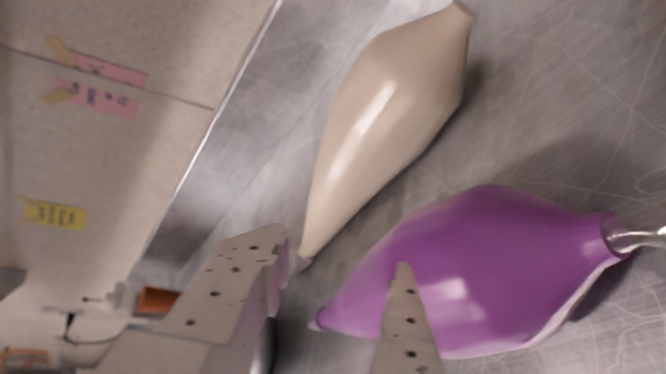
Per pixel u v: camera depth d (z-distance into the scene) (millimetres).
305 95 595
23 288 1237
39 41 538
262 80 569
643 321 207
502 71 316
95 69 577
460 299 211
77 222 924
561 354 236
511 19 319
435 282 220
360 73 332
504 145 300
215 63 577
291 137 647
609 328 219
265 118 631
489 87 324
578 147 253
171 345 83
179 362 80
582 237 191
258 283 118
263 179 714
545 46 288
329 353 434
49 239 988
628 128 231
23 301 1328
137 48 552
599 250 187
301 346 487
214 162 717
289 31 507
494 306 205
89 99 623
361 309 290
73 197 842
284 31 506
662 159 214
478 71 337
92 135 691
